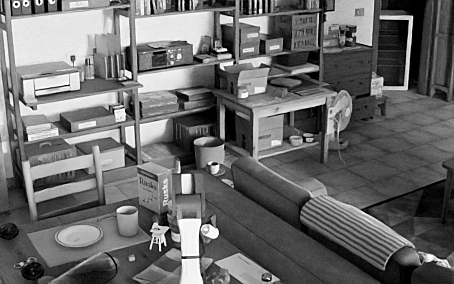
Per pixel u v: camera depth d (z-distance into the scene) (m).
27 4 3.982
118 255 2.192
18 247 2.235
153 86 4.942
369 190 4.465
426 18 6.534
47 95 4.097
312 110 5.499
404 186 4.521
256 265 2.124
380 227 2.081
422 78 6.748
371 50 5.695
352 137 5.519
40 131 4.196
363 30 5.991
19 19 4.218
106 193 4.447
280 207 2.446
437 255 3.575
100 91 4.173
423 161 4.973
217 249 2.233
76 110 4.648
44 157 4.286
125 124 4.528
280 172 4.792
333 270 2.005
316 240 2.221
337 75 5.568
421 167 4.857
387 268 1.981
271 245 2.200
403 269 1.935
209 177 2.731
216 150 4.567
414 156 5.081
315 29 5.238
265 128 4.701
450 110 6.269
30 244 2.258
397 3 9.630
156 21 4.790
